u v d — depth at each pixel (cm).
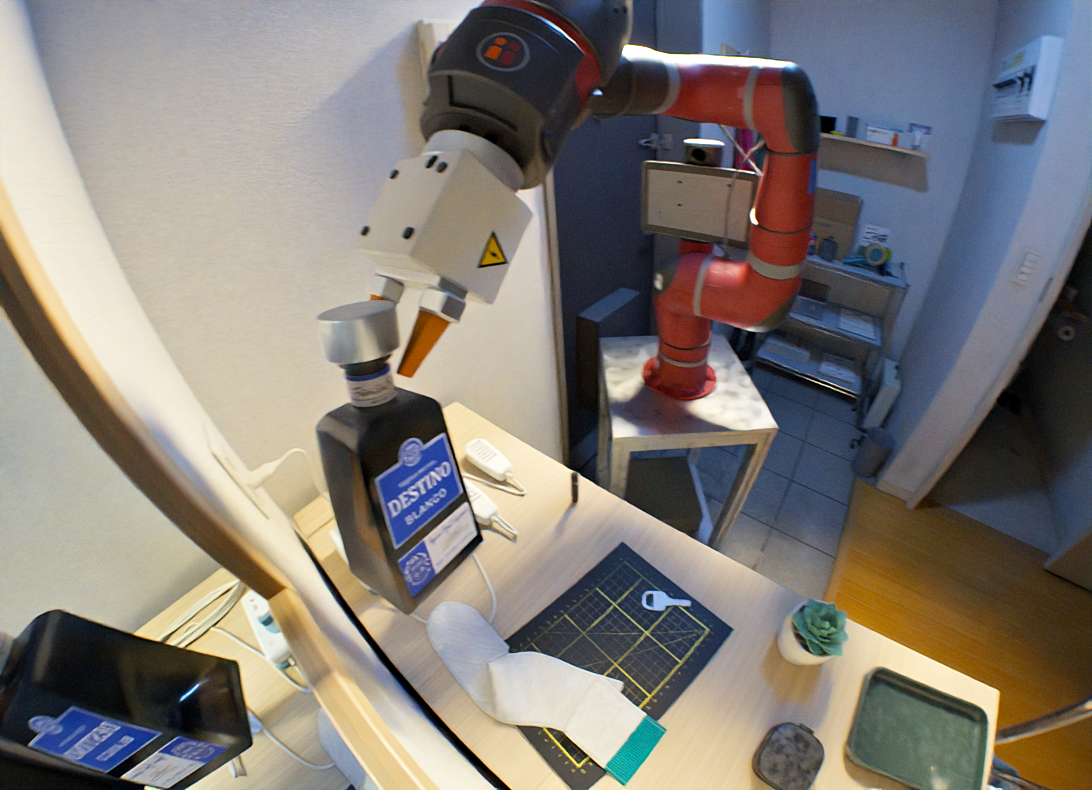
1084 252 114.9
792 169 43.7
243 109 32.0
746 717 28.7
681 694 31.7
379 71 41.6
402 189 17.9
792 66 35.6
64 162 18.1
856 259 155.5
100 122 21.4
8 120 8.9
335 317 16.6
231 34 27.0
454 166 15.9
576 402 149.1
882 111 132.8
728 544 138.1
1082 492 90.1
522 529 50.5
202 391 40.1
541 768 27.5
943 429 113.3
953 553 110.5
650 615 39.2
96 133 21.6
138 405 18.3
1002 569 97.3
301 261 45.2
